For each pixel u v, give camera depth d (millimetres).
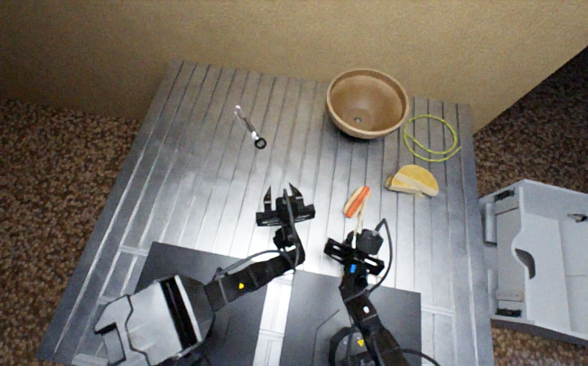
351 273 550
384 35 930
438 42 919
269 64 1146
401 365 384
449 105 1013
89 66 1374
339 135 954
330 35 967
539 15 786
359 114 978
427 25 871
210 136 942
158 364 318
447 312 728
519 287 1081
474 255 804
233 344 682
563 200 1221
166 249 767
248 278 445
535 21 803
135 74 1368
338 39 976
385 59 1020
